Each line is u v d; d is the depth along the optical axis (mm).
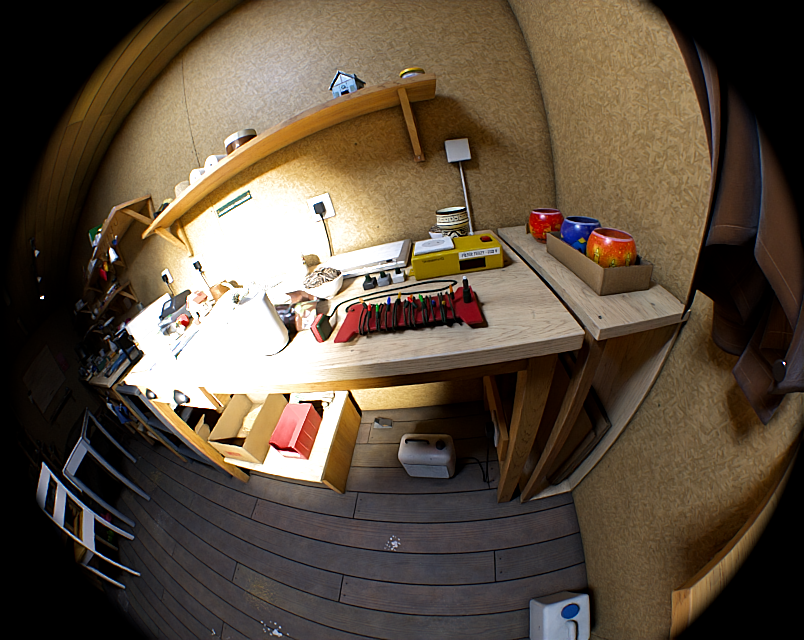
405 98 437
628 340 418
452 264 481
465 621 419
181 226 759
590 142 371
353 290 552
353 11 299
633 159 264
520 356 299
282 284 761
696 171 129
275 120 552
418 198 717
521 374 393
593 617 233
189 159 587
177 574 446
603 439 523
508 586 502
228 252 850
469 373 370
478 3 254
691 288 121
